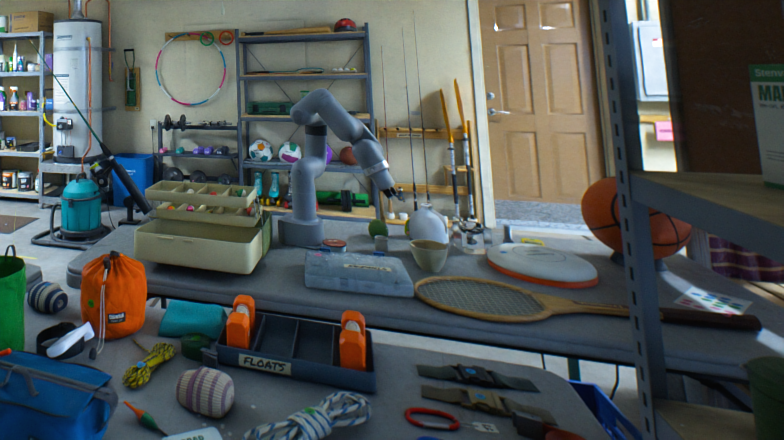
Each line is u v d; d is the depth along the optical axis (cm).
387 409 84.9
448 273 141.2
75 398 74.6
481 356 225.4
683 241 136.5
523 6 423.4
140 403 87.5
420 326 117.1
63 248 376.7
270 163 443.7
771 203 59.2
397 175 435.7
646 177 74.2
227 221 153.2
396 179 435.7
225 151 467.9
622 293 126.9
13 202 518.4
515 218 412.6
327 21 466.7
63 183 545.7
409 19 442.5
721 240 157.4
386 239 158.3
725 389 122.6
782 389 62.2
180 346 105.7
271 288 133.4
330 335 106.1
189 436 74.8
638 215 79.5
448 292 129.2
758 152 129.7
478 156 415.8
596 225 147.0
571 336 107.6
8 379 78.6
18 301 100.1
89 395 75.0
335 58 461.5
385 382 92.2
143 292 113.6
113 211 477.3
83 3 559.6
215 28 503.9
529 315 112.9
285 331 109.4
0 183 564.0
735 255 155.8
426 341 238.7
